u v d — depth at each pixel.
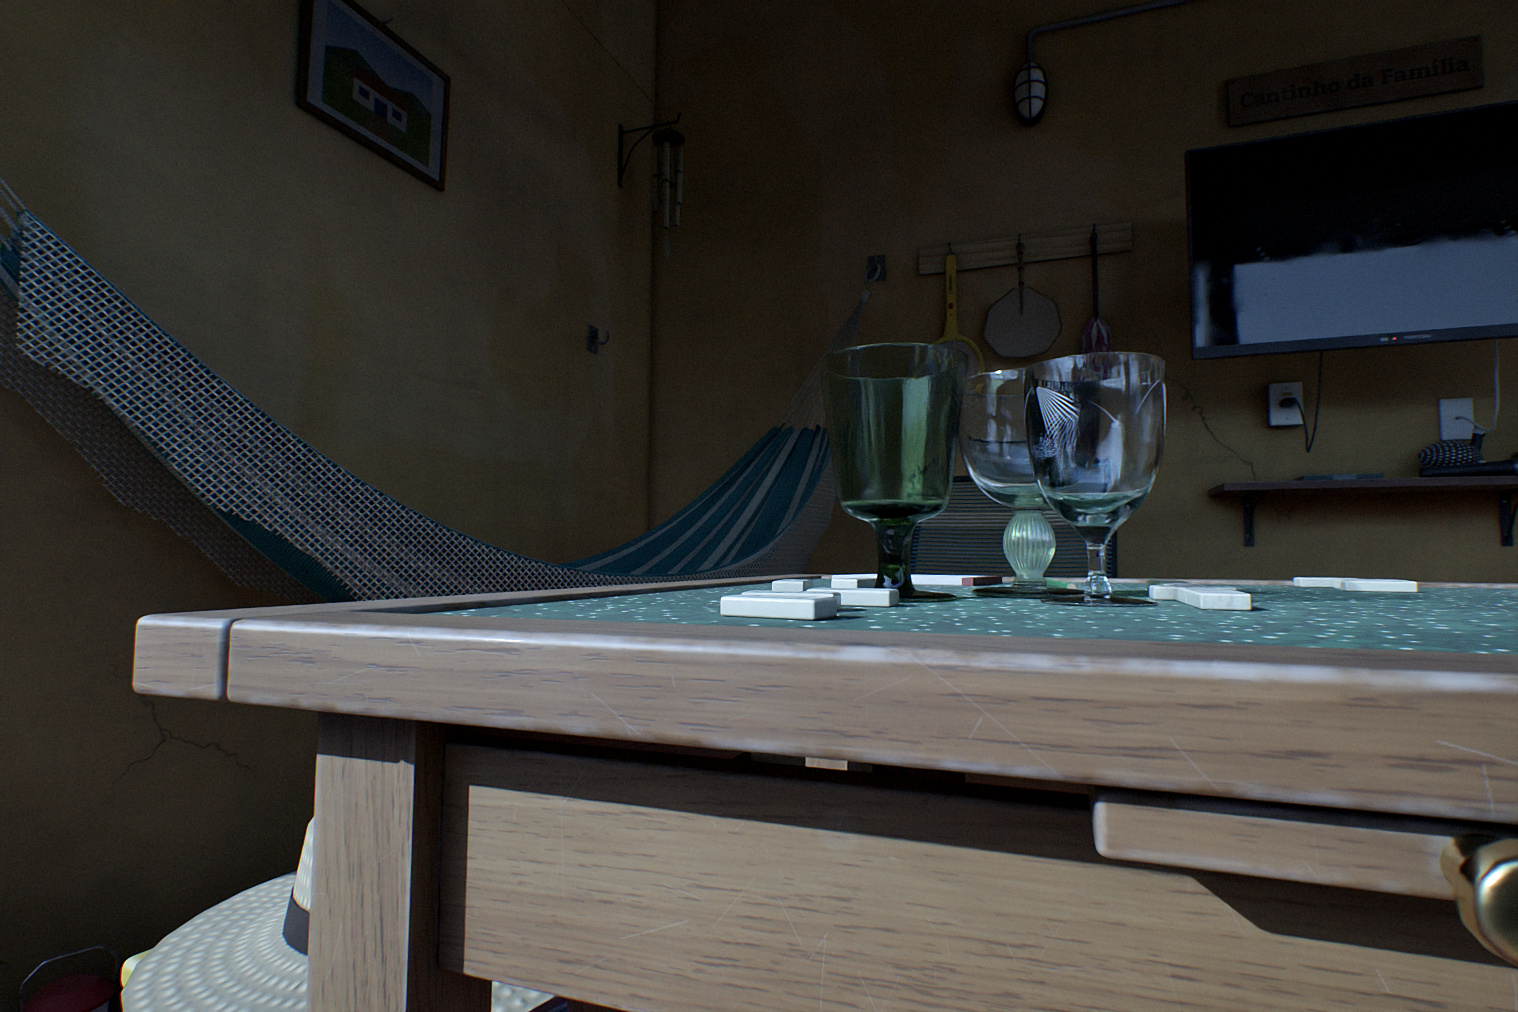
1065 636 0.278
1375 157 1.997
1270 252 2.062
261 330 1.569
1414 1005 0.209
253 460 1.087
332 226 1.730
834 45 2.923
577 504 2.596
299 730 1.629
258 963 0.609
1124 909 0.234
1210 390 2.420
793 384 2.886
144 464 1.276
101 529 1.299
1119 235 2.523
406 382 1.919
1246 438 2.378
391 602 0.389
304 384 1.657
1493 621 0.354
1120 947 0.234
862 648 0.208
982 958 0.246
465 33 2.141
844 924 0.262
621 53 2.928
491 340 2.214
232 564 1.395
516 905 0.305
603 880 0.293
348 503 1.113
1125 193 2.542
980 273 2.683
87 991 1.113
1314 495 2.309
